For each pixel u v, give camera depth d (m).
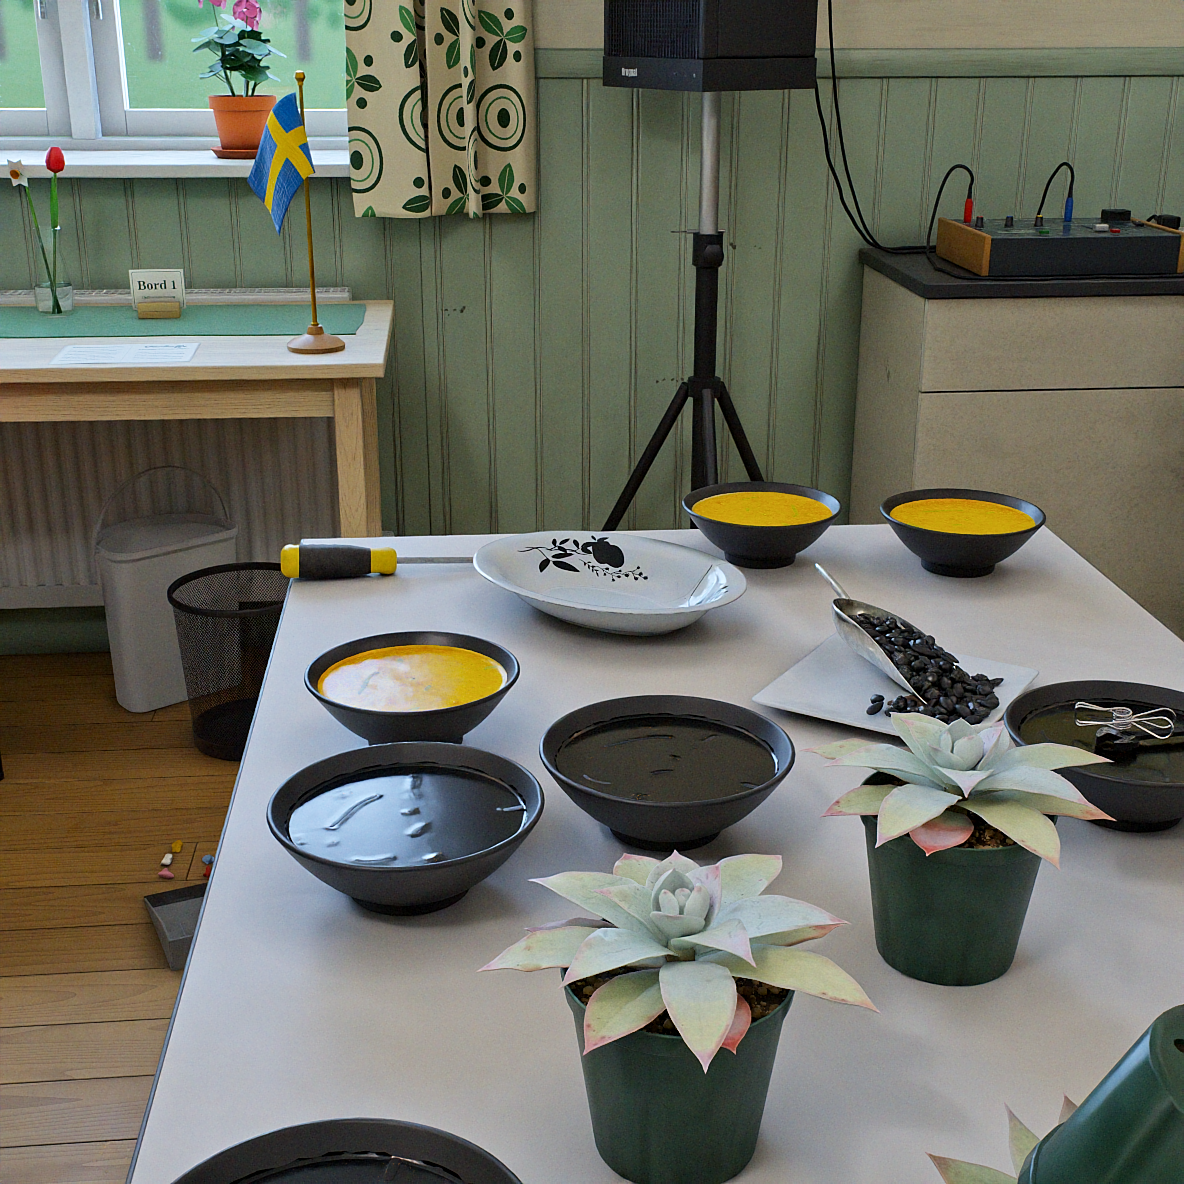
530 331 3.123
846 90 3.023
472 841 0.896
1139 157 3.118
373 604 1.388
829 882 0.942
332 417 3.047
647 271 3.104
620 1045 0.660
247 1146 0.639
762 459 3.256
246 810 1.026
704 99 2.771
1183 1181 0.539
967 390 2.786
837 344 3.188
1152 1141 0.547
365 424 2.950
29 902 2.333
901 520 1.471
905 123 3.054
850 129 3.048
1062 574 1.467
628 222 3.069
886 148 3.067
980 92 3.048
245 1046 0.791
